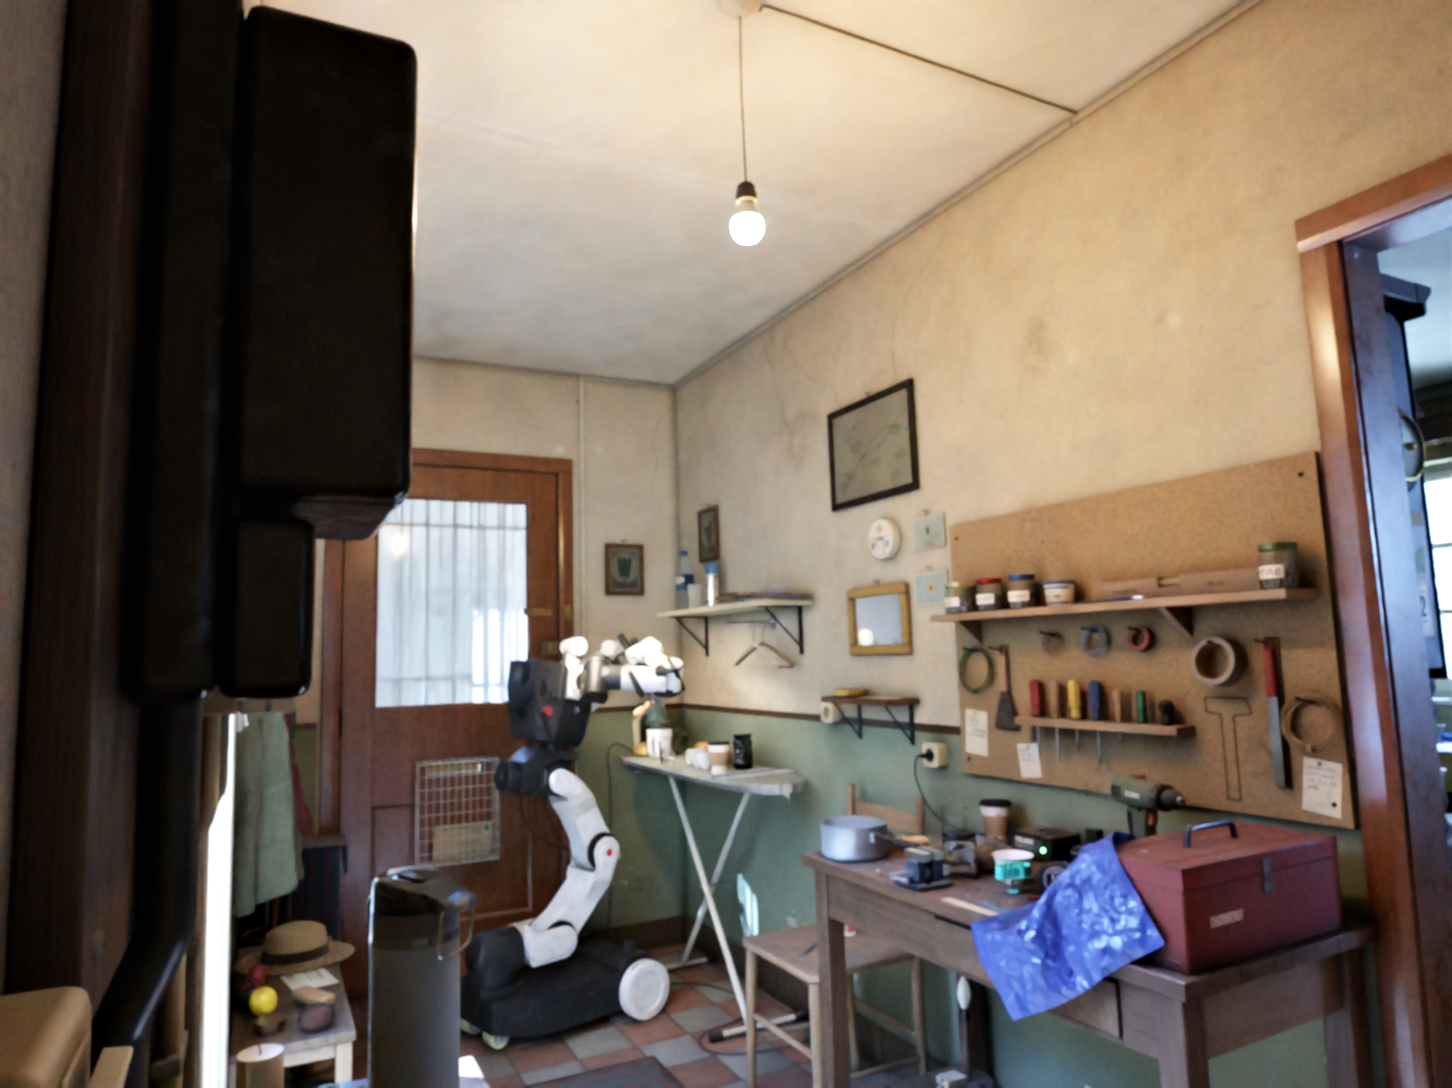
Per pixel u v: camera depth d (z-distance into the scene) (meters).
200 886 0.808
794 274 3.187
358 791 3.608
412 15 1.842
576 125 2.249
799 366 3.420
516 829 3.878
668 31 1.917
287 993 2.366
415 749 3.725
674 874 4.166
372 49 0.399
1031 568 2.336
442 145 2.317
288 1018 2.197
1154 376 2.042
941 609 2.666
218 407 0.353
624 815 4.092
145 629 0.331
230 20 0.370
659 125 2.261
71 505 0.279
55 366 0.282
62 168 0.289
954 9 1.872
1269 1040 1.760
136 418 0.343
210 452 0.348
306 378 0.370
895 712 2.845
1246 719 1.810
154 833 0.386
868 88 2.134
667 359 4.067
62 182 0.288
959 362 2.626
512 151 2.356
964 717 2.542
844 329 3.158
